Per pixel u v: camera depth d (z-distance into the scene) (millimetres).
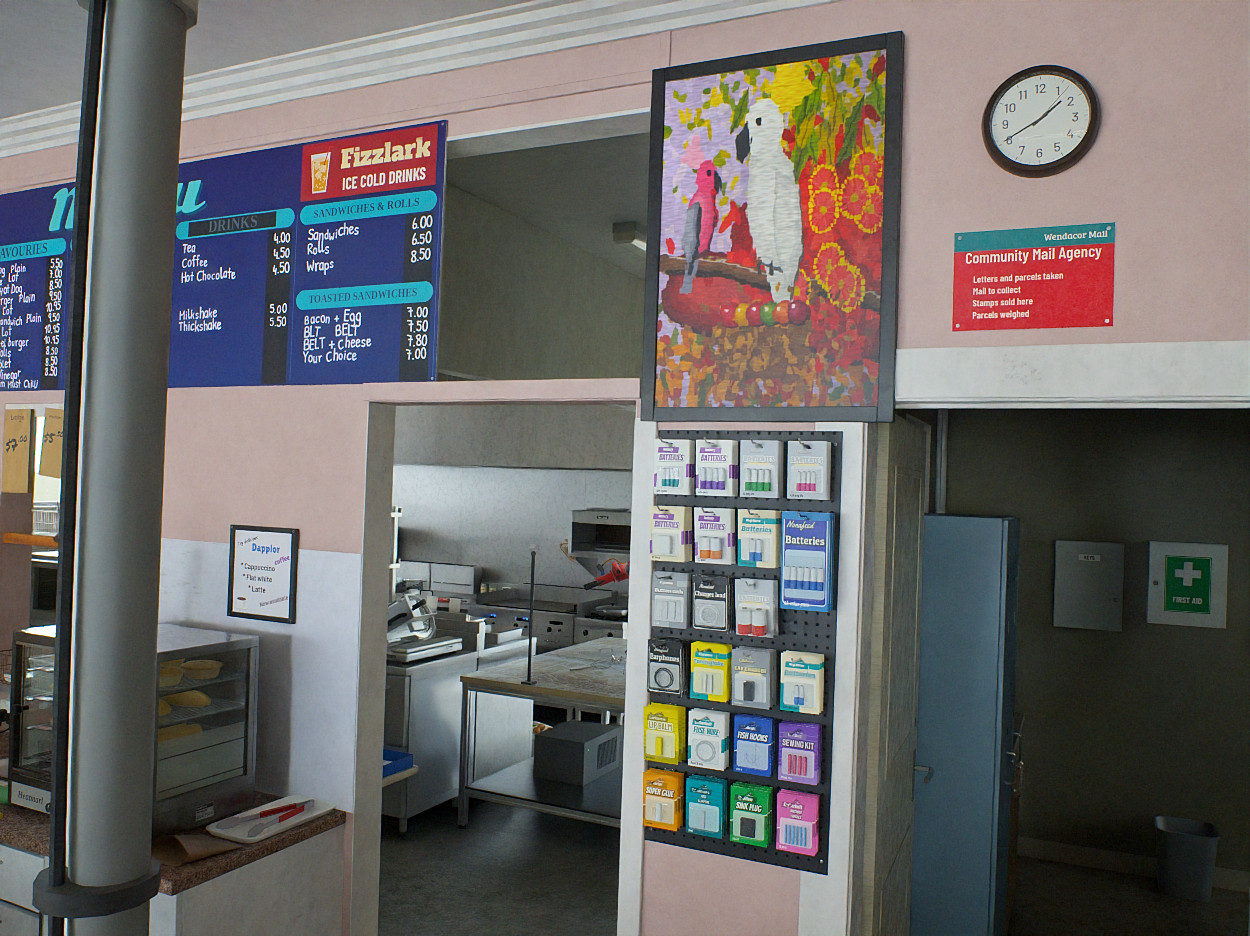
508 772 5480
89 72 524
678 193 2386
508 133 2633
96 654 522
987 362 2078
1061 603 4955
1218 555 4607
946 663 3066
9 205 3533
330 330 2857
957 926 3025
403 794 4961
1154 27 1971
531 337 4709
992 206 2097
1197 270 1927
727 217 2331
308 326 2894
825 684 2200
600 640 6591
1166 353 1933
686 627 2321
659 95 2408
